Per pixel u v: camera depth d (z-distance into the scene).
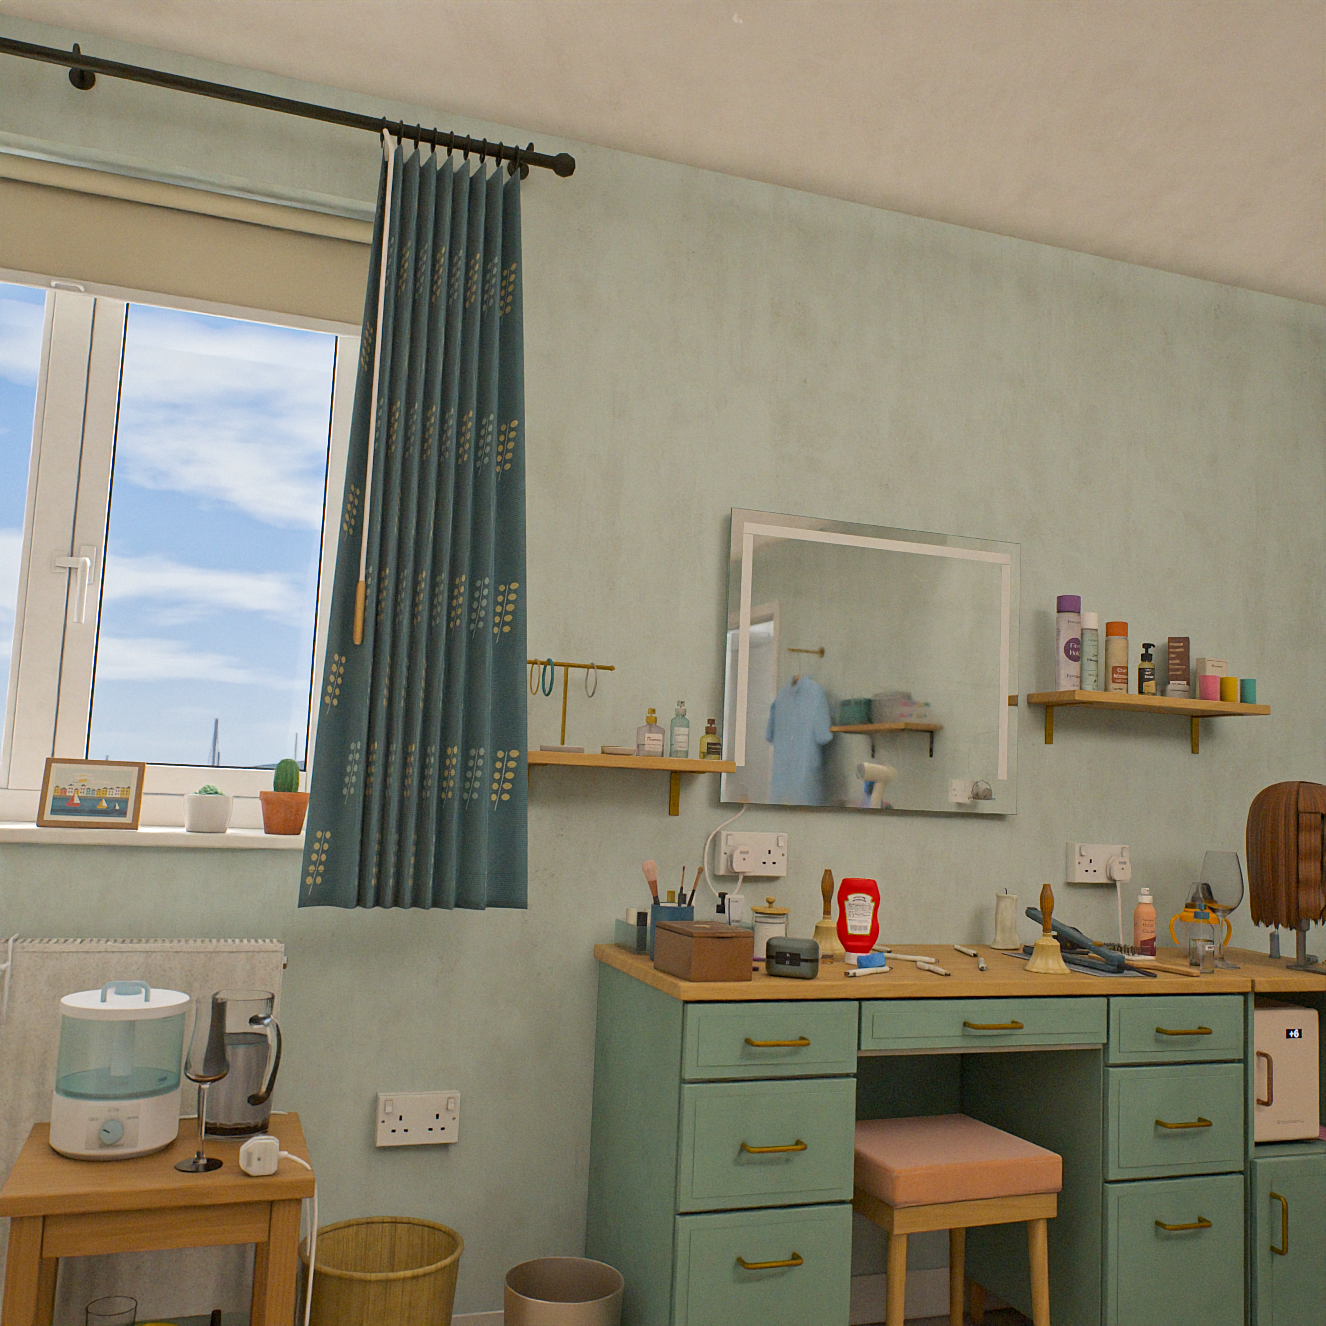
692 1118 1.962
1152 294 3.019
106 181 2.280
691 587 2.556
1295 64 2.177
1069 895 2.803
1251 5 2.024
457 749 2.156
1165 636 2.951
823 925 2.441
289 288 2.413
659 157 2.600
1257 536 3.069
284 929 2.239
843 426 2.704
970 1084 2.614
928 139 2.481
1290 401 3.140
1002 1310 2.648
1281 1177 2.337
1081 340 2.937
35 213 2.271
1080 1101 2.291
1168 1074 2.271
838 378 2.710
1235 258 2.952
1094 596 2.891
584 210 2.542
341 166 2.383
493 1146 2.333
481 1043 2.340
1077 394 2.921
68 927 2.123
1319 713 3.091
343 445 2.525
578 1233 2.373
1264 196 2.648
